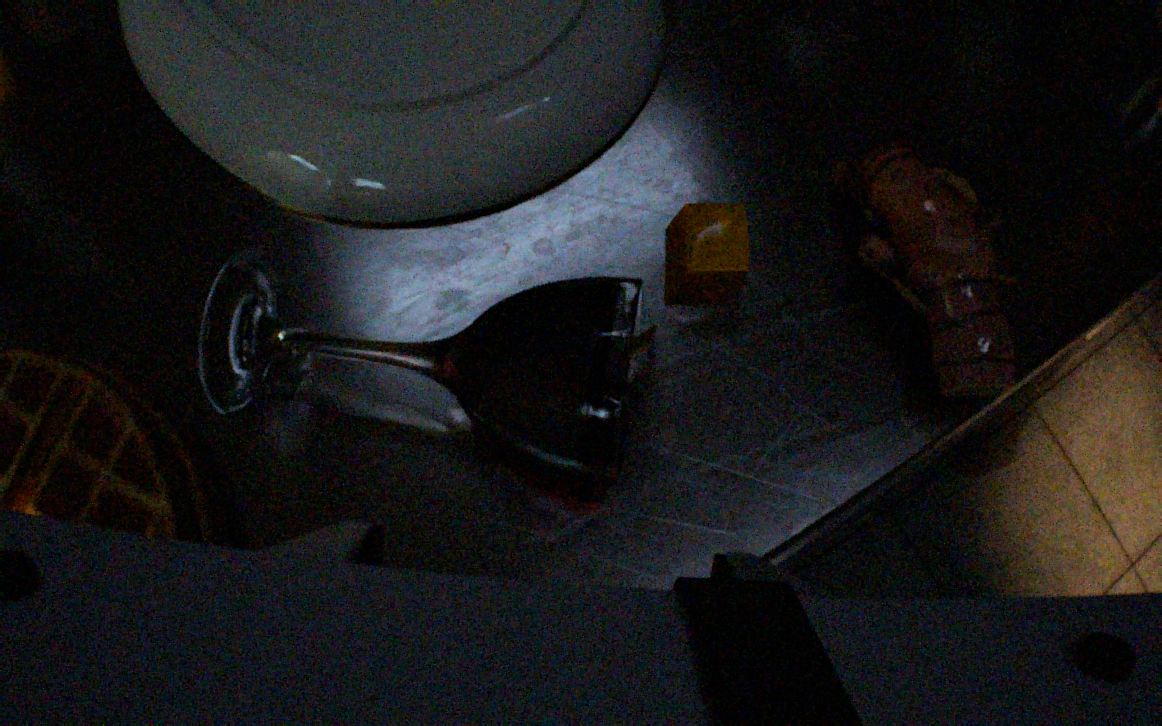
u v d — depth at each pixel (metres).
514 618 0.065
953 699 0.057
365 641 0.059
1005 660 0.063
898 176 0.303
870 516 1.108
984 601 0.073
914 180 0.301
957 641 0.066
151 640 0.054
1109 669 0.059
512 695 0.055
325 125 0.320
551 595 0.069
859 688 0.059
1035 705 0.056
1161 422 1.164
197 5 0.341
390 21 0.338
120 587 0.060
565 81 0.331
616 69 0.341
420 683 0.055
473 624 0.063
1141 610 0.071
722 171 0.345
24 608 0.053
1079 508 1.112
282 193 0.331
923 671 0.061
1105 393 1.181
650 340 0.256
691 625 0.066
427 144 0.319
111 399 0.263
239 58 0.330
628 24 0.348
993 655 0.064
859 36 0.379
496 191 0.330
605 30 0.341
